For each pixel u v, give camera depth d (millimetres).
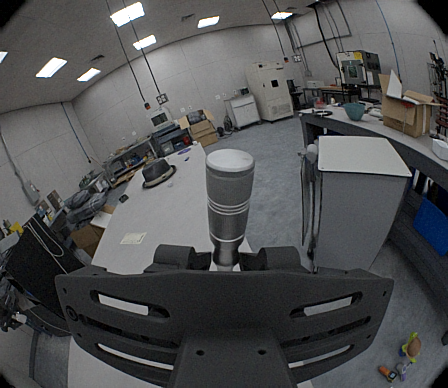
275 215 1733
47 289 766
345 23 1821
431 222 494
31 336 802
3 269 440
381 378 254
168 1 1499
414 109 435
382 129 731
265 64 3562
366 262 789
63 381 477
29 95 1509
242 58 4370
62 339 984
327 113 1187
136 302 58
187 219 655
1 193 1187
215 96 4952
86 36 1353
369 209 605
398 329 443
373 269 881
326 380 467
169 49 3788
